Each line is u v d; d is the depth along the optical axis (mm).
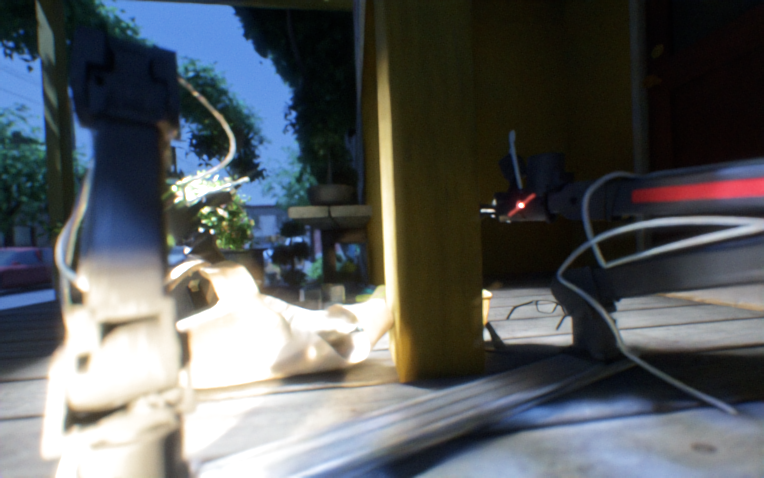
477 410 345
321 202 1150
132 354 223
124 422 212
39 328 932
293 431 353
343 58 2759
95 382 210
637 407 373
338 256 3832
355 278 2196
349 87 3355
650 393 404
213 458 313
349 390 447
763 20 1126
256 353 506
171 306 248
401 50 464
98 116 281
